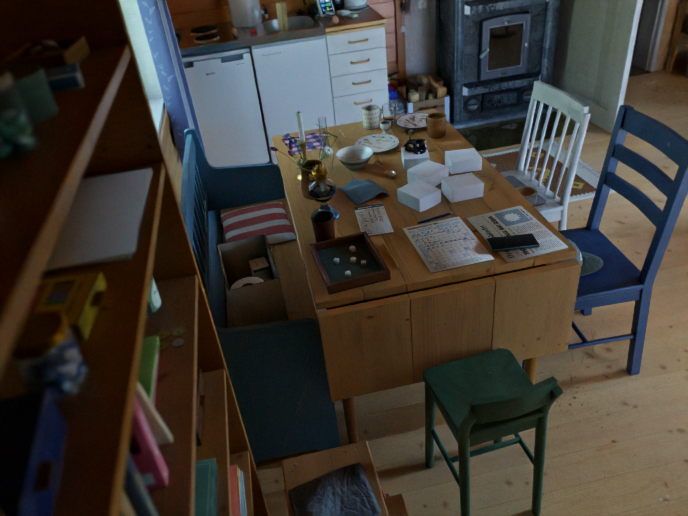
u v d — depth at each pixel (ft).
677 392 7.153
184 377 3.318
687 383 7.252
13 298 1.304
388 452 6.840
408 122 8.747
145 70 10.604
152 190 3.346
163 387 3.270
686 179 5.872
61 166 1.896
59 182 1.792
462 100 14.257
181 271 4.141
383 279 5.560
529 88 14.466
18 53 2.907
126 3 9.966
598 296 6.571
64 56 2.801
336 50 12.498
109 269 2.696
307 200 7.076
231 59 12.306
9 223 1.597
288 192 7.301
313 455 5.157
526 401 4.915
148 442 2.557
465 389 5.575
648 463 6.400
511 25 14.426
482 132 14.168
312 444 6.731
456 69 13.781
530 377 6.863
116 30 3.224
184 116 10.567
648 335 7.994
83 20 3.167
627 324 8.210
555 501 6.138
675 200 5.998
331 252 6.033
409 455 6.778
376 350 5.748
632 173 11.761
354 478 4.883
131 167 3.650
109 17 3.183
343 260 5.890
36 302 2.386
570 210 10.842
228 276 6.739
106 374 2.114
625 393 7.216
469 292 5.570
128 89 3.404
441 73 14.876
